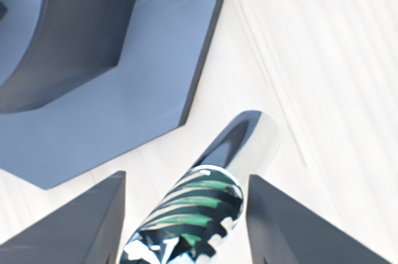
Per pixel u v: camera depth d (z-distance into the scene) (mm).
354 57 379
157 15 406
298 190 399
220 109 410
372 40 375
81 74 399
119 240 164
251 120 204
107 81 422
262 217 155
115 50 411
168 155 425
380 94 377
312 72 388
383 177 381
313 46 387
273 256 146
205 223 147
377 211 384
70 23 367
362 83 380
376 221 385
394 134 377
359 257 132
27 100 405
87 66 394
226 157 176
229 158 176
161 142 425
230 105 407
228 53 404
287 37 391
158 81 411
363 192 386
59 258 127
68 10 363
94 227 139
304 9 386
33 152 447
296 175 398
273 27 393
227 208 158
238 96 405
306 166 395
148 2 407
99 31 391
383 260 132
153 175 430
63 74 385
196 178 164
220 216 156
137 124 419
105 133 427
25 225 467
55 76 382
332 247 135
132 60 415
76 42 377
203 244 141
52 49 365
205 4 395
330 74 385
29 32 350
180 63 405
